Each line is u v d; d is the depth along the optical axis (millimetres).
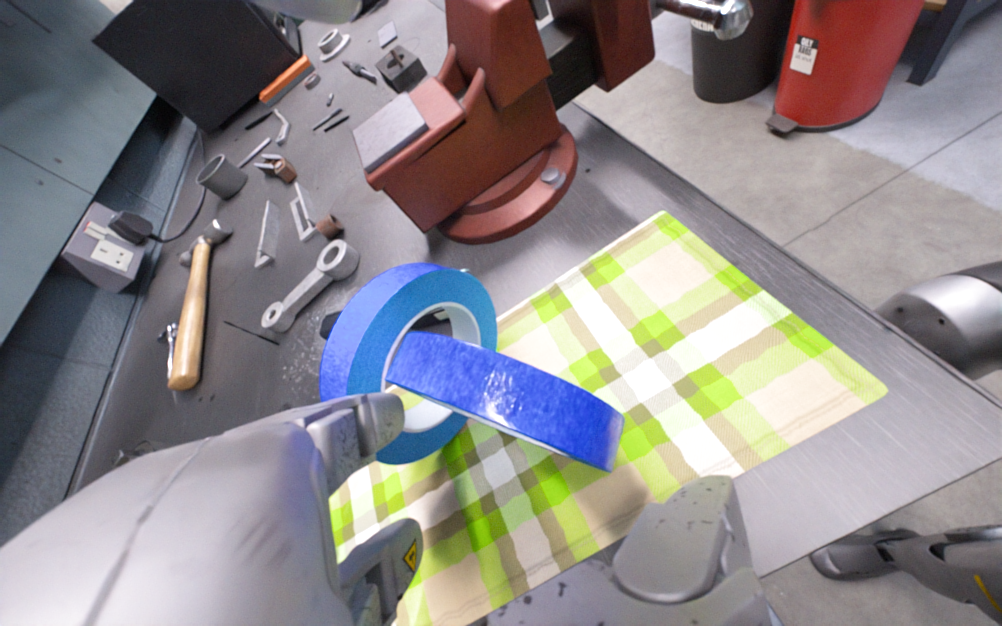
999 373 780
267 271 494
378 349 177
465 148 288
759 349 202
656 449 201
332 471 100
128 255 636
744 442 186
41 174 594
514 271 307
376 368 178
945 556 460
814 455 173
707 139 1396
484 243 337
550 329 265
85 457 471
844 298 197
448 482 243
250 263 528
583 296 266
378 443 140
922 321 347
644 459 201
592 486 206
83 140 701
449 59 304
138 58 814
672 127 1500
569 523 202
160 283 644
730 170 1290
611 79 297
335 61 834
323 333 337
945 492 734
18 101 632
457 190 313
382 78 654
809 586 752
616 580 58
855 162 1118
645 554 61
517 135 298
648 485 195
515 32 232
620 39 277
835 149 1164
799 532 163
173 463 58
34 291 496
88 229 598
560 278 282
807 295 206
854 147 1141
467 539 221
